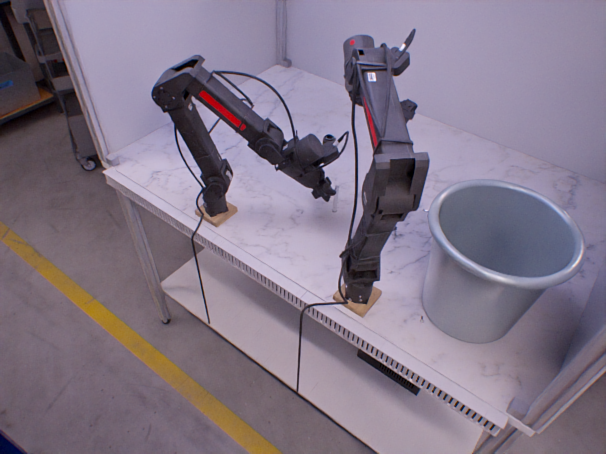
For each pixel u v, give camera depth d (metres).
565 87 1.314
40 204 2.617
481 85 1.462
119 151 1.463
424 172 0.703
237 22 1.628
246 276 1.982
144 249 1.726
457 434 1.526
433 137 1.556
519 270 1.020
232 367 1.929
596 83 1.261
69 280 2.236
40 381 1.868
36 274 2.258
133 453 1.680
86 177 2.797
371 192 0.722
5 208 2.588
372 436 1.515
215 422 1.765
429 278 0.972
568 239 0.872
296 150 1.040
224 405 1.813
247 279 1.971
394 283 1.107
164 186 1.345
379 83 0.771
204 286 1.940
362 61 0.779
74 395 1.830
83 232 2.468
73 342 1.997
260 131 1.030
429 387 0.948
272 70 1.878
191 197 1.313
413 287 1.100
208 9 1.497
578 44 1.236
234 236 1.207
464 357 0.970
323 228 1.235
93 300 2.155
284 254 1.166
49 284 2.217
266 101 1.702
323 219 1.260
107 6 1.221
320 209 1.288
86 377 1.884
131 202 1.554
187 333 2.040
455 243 1.064
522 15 1.280
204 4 1.475
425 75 1.561
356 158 0.845
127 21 1.287
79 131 2.635
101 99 1.334
